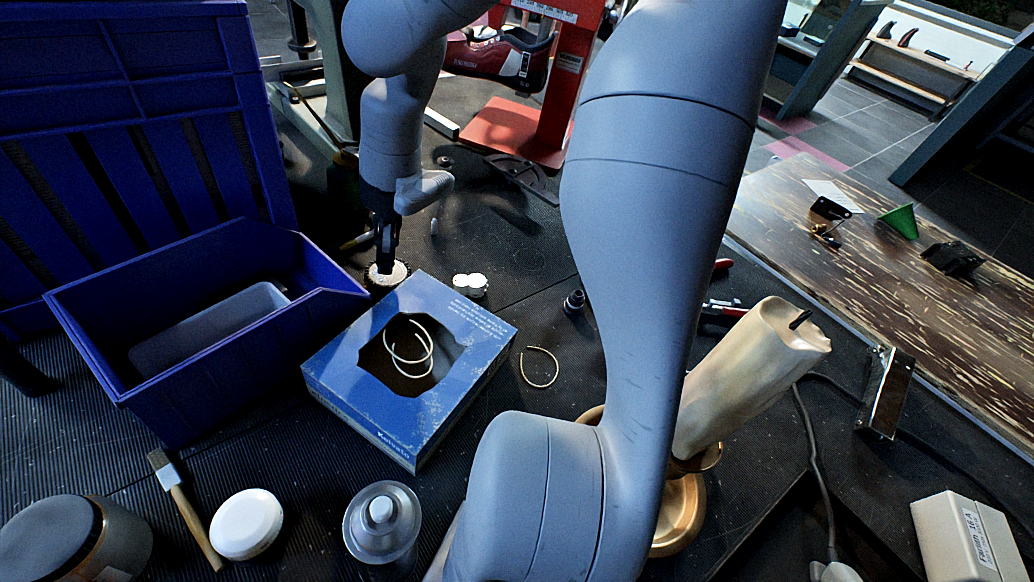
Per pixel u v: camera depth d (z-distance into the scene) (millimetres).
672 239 198
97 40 425
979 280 1049
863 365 801
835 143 3578
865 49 4867
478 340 602
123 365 563
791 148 3355
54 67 419
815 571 516
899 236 1126
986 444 725
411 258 786
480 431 590
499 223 897
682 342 212
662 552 495
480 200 938
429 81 459
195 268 583
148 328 581
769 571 518
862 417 691
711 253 211
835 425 698
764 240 1005
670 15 198
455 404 533
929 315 921
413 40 372
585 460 235
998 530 551
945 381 795
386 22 367
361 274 741
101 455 494
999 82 2680
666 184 194
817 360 313
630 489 224
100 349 526
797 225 1075
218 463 509
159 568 436
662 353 213
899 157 3612
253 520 425
